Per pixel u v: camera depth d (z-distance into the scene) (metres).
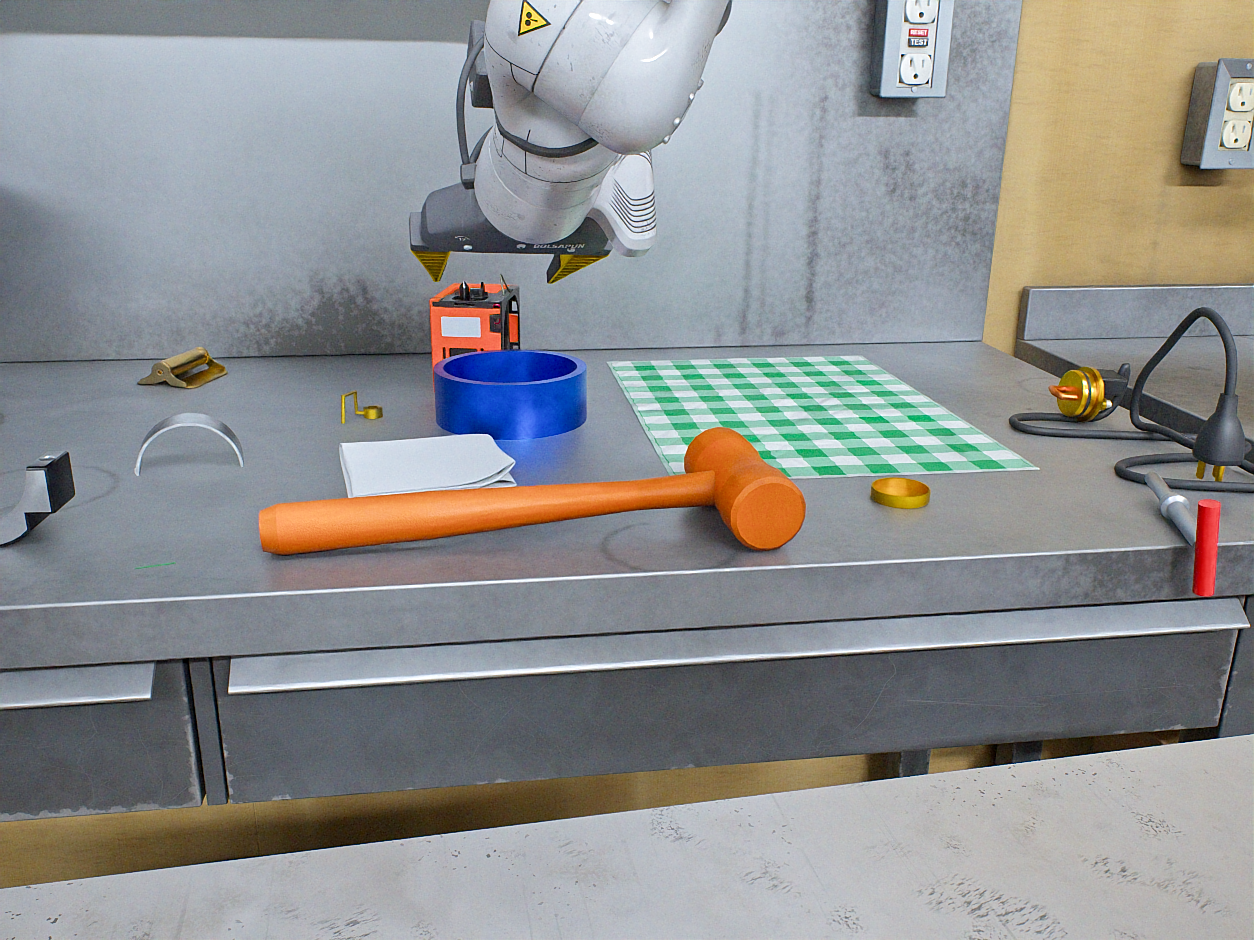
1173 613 0.710
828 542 0.673
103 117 1.033
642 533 0.683
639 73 0.487
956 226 1.193
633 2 0.488
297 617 0.603
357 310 1.126
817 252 1.179
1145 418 0.946
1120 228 1.246
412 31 1.049
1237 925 0.383
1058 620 0.699
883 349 1.197
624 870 0.406
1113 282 1.267
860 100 1.134
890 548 0.665
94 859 1.310
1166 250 1.264
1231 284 1.275
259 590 0.599
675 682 0.687
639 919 0.382
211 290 1.098
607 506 0.672
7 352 1.088
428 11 1.046
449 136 1.085
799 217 1.164
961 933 0.377
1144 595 0.683
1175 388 1.047
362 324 1.132
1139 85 1.196
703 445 0.720
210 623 0.597
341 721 0.661
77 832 1.295
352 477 0.761
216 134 1.053
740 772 1.409
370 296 1.124
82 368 1.073
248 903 0.387
